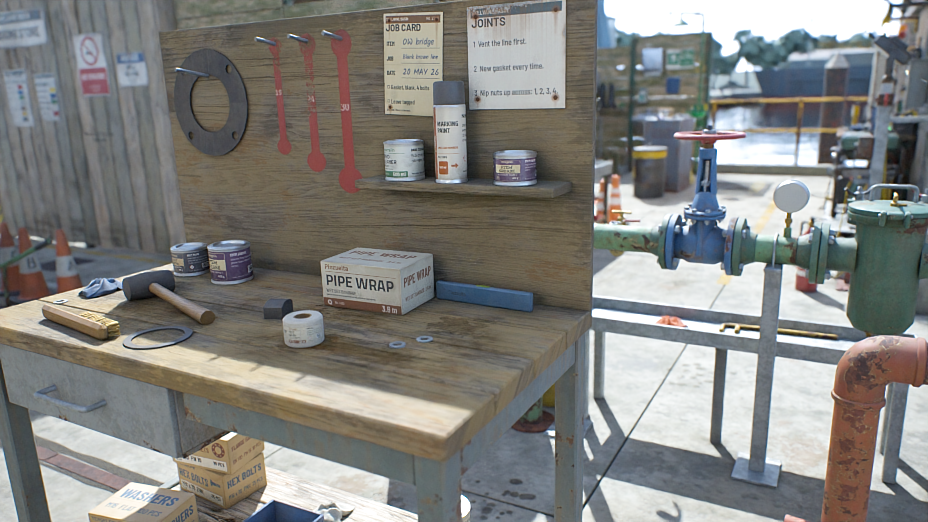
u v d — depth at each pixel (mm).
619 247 2361
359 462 1008
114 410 1285
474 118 1417
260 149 1728
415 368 1128
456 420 945
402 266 1391
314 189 1672
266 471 1982
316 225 1696
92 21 5520
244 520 1588
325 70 1573
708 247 2188
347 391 1048
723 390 2477
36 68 6017
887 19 5483
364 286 1423
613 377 3138
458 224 1495
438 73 1430
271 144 1706
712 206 2175
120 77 5499
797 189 2071
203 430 1264
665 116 8677
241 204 1806
